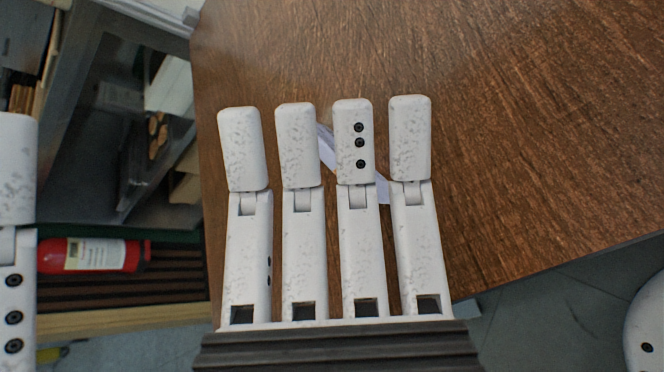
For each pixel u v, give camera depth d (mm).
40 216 1555
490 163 272
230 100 609
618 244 213
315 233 128
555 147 242
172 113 1330
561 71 246
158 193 1956
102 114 1975
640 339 441
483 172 274
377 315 119
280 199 460
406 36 350
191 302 1822
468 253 273
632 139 213
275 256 450
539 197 244
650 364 431
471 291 267
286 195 136
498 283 255
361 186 135
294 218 131
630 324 453
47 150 1143
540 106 252
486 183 272
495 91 277
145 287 1705
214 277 555
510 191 258
